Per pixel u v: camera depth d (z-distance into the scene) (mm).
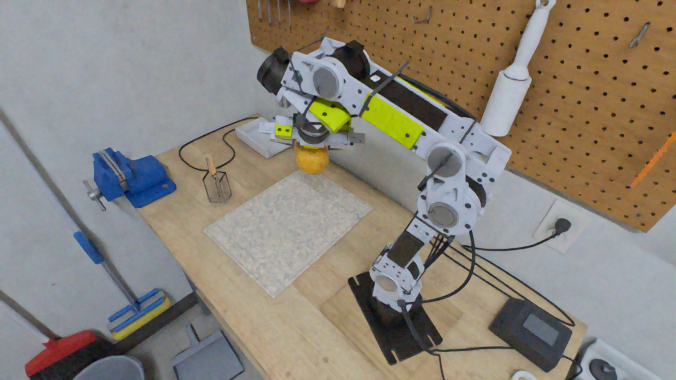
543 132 606
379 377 661
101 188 915
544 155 625
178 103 1126
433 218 470
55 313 1191
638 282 632
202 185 1048
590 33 492
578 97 542
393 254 576
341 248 887
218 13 1068
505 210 768
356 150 1045
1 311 989
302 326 732
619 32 468
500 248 829
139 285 1404
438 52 677
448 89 700
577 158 586
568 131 576
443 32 650
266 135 1233
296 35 956
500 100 575
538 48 549
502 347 704
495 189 760
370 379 658
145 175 978
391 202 1015
